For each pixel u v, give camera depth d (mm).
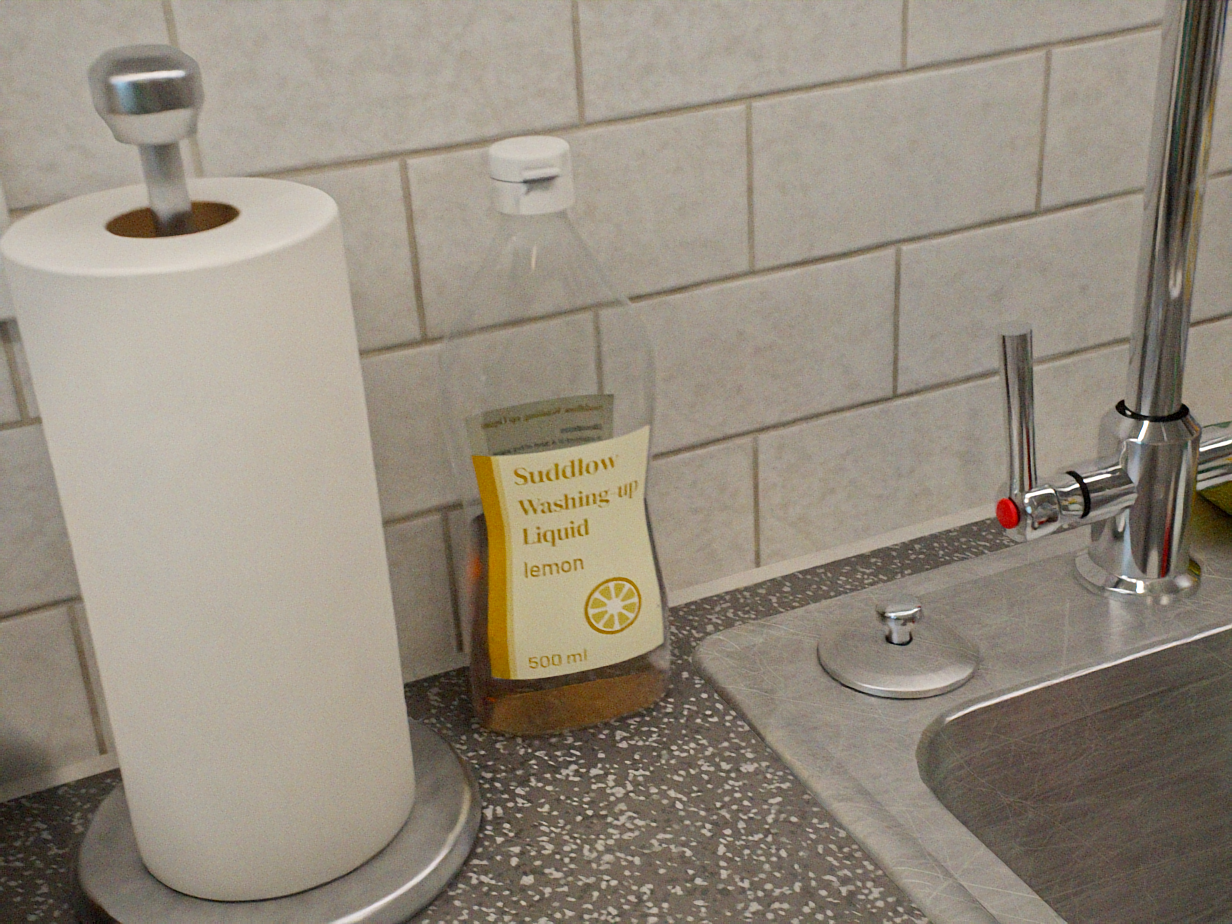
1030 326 650
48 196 562
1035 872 695
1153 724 697
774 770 620
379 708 555
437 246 627
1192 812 724
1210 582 727
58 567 613
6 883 591
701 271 681
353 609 531
